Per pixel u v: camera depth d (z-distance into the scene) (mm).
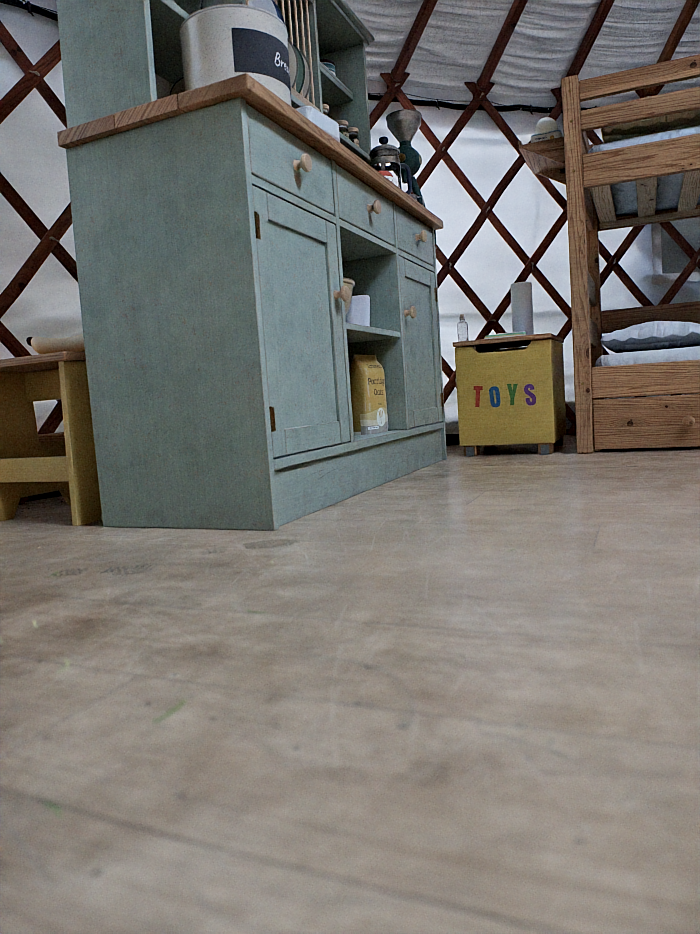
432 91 2914
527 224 3094
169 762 480
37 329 2070
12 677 657
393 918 320
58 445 1867
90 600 916
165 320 1373
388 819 398
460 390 2511
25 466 1633
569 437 3080
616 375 2287
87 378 1578
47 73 2023
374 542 1162
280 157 1383
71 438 1530
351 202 1717
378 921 319
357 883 346
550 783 423
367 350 2093
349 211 1704
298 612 806
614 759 444
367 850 372
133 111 1320
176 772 466
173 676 635
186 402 1376
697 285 3205
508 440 2462
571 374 3204
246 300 1290
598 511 1296
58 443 1867
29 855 384
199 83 1317
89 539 1368
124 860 375
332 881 349
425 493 1681
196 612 832
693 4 2649
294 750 486
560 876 340
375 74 2777
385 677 603
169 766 474
